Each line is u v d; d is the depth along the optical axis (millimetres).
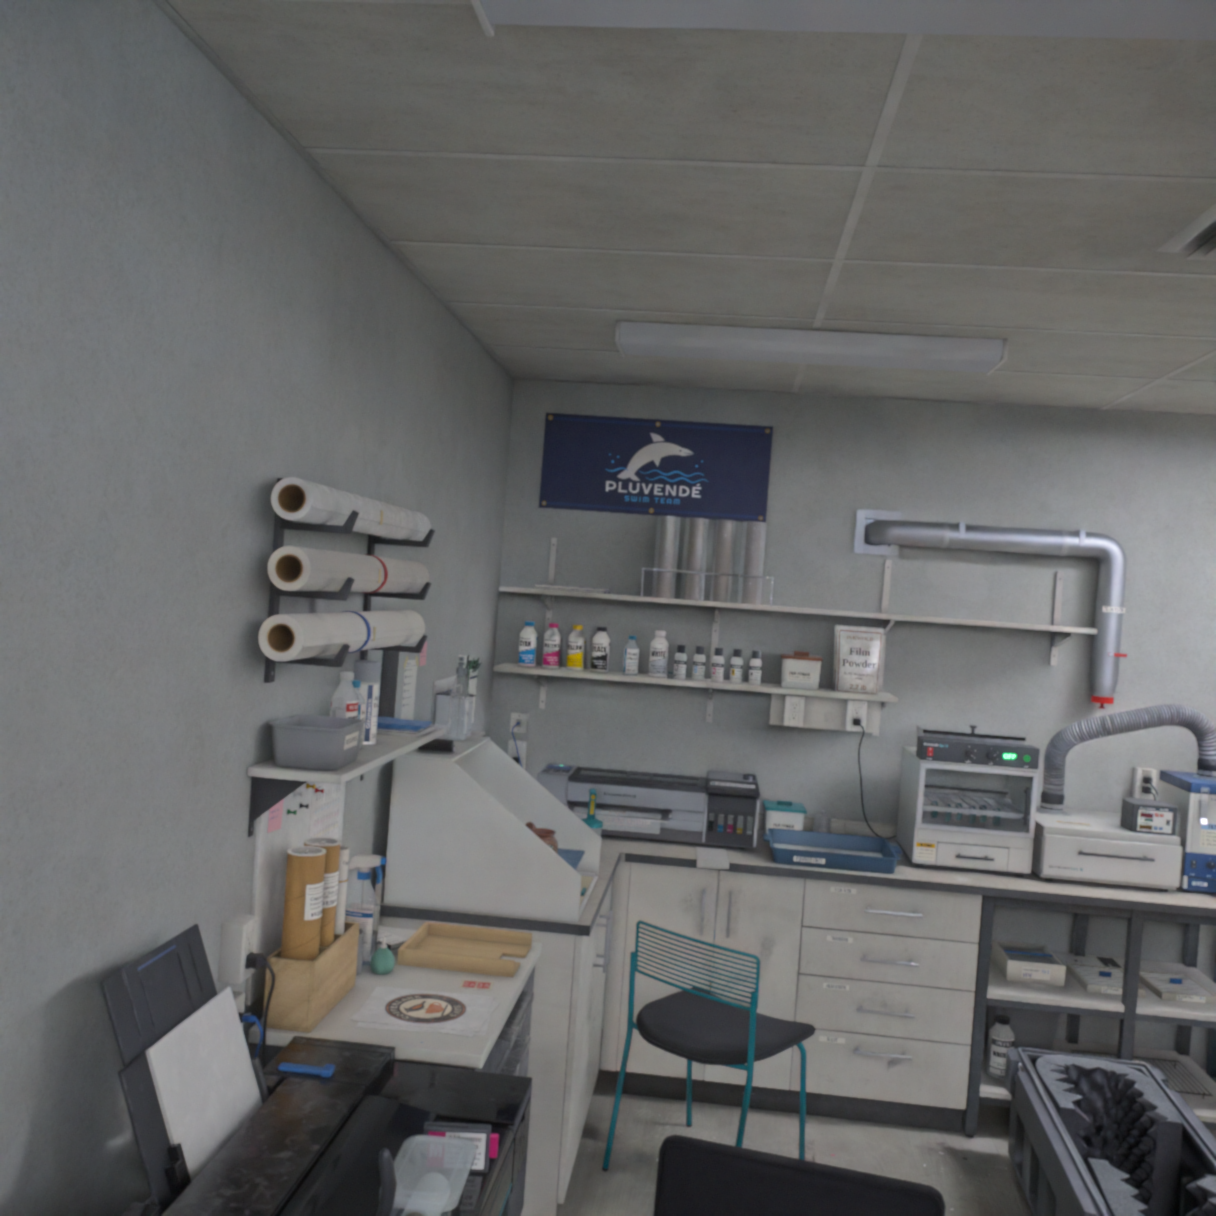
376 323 2962
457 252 3022
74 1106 1777
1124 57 1737
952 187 2315
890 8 1517
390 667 3293
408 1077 2118
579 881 3201
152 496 1881
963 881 4026
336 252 2638
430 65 1931
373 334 2944
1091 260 2715
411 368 3306
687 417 4740
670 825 4285
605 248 2894
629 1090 4178
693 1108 4103
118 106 1698
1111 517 4577
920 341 3553
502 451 4684
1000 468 4617
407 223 2804
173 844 2044
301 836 2652
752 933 4079
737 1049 3410
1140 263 2712
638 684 4770
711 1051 3407
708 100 1991
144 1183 2027
